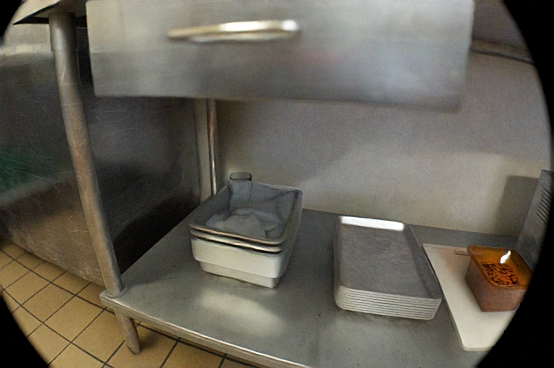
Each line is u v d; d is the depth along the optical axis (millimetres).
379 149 950
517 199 840
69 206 669
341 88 259
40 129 610
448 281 635
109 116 685
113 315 809
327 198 1073
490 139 817
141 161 831
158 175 923
